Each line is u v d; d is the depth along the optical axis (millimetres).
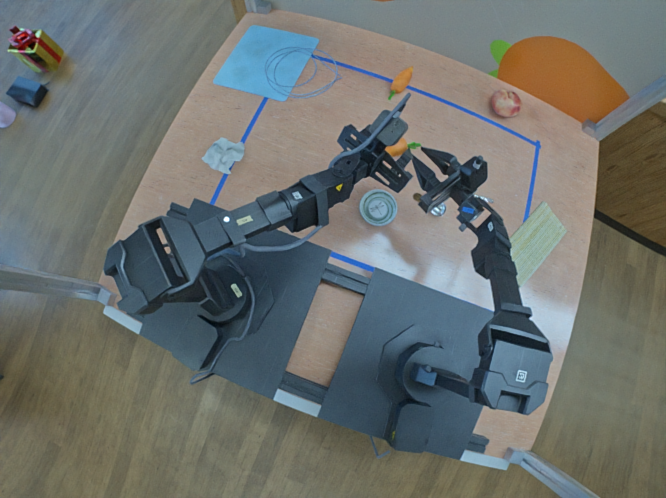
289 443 1477
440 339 815
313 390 808
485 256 575
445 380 582
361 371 810
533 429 817
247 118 982
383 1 897
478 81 1014
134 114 1790
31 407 1474
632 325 1564
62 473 1413
